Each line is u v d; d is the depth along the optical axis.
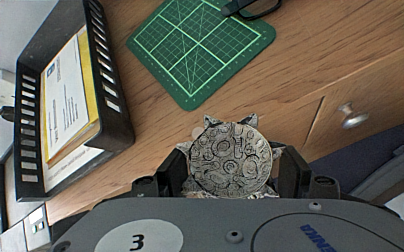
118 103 0.238
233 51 0.196
